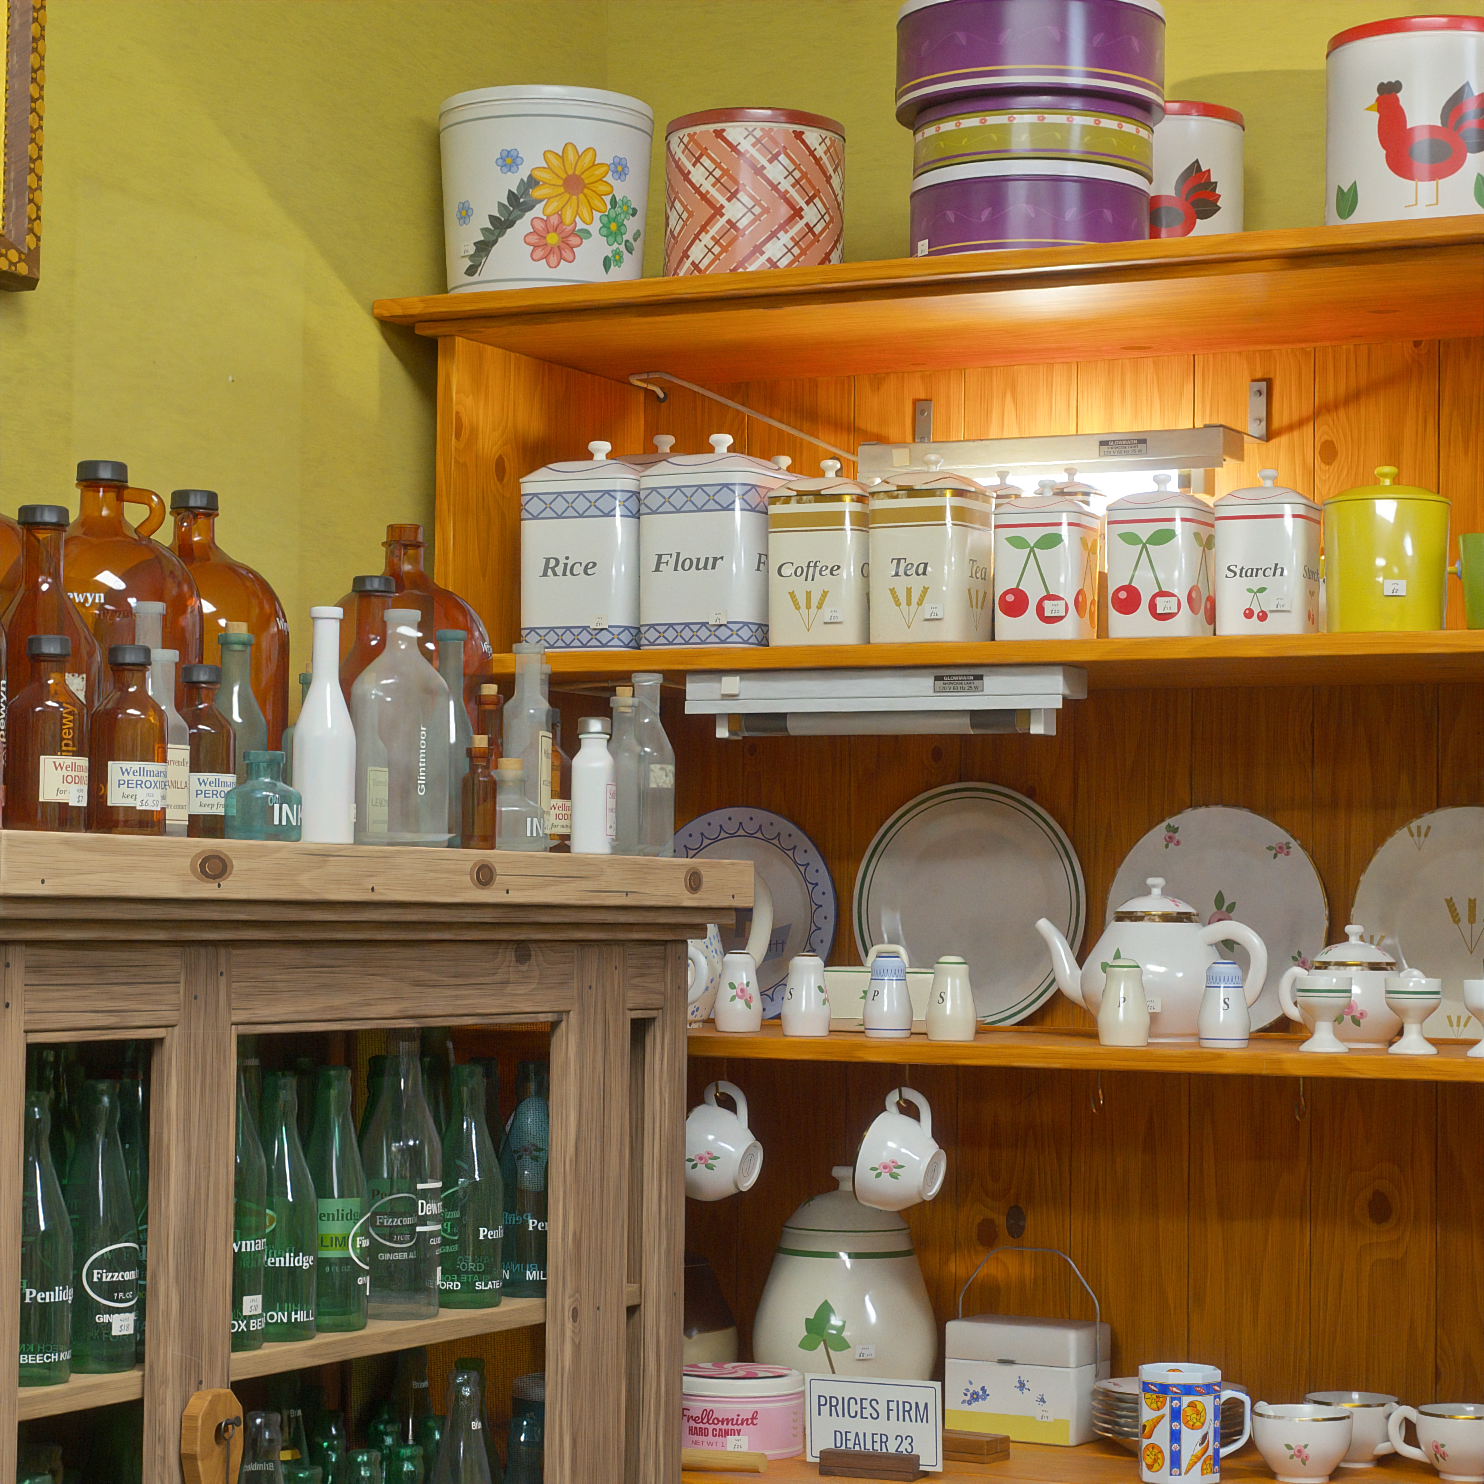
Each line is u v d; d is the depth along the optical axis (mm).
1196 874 3539
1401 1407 3306
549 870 2894
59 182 3072
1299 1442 3234
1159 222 3431
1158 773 3571
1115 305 3299
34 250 2980
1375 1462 3359
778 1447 3353
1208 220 3437
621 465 3481
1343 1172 3466
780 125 3467
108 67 3134
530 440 3643
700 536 3407
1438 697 3450
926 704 3293
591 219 3478
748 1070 3761
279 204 3365
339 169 3456
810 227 3478
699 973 3417
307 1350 2695
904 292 3277
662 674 3458
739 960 3463
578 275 3473
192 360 3240
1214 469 3464
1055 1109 3604
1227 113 3456
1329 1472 3256
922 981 3479
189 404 3235
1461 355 3453
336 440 3446
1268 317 3354
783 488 3381
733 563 3391
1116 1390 3448
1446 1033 3397
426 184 3595
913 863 3676
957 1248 3644
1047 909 3604
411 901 2711
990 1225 3629
